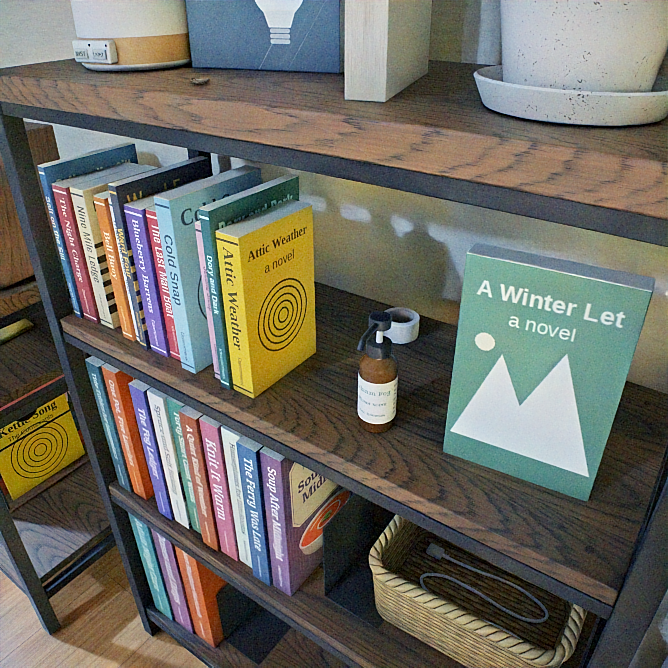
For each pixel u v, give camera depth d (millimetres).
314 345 673
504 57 366
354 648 681
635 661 860
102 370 774
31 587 1045
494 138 317
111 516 948
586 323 412
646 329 643
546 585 447
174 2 545
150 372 668
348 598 736
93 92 500
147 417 747
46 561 1121
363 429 564
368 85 400
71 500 1257
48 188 661
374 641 688
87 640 1116
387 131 352
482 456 515
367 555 793
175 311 614
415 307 819
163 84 486
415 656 672
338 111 375
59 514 1223
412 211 755
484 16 601
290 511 669
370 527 799
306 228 593
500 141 315
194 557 825
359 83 401
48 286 725
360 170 384
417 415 582
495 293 437
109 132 522
